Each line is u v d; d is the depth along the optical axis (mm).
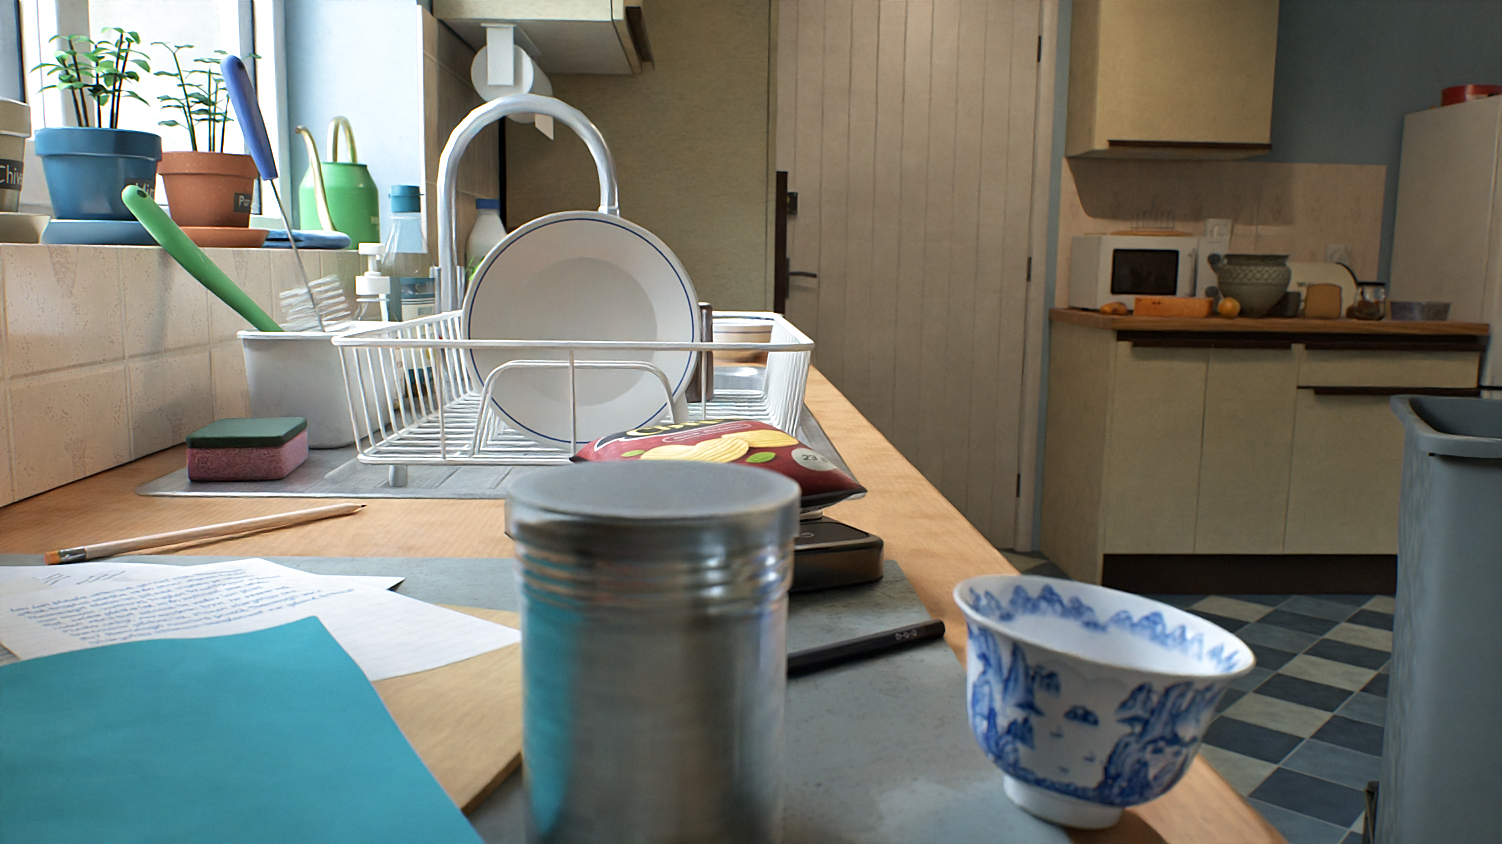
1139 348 3538
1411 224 4001
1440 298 3838
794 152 4027
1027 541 4251
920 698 412
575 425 833
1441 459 1367
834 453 934
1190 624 347
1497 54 4057
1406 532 1562
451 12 1813
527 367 797
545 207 2421
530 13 1818
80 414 790
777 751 295
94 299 807
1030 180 4070
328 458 878
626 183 2419
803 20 3961
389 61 1735
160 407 908
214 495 746
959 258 4102
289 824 304
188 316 956
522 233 824
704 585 266
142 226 964
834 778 347
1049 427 4156
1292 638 3290
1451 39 4044
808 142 4023
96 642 429
